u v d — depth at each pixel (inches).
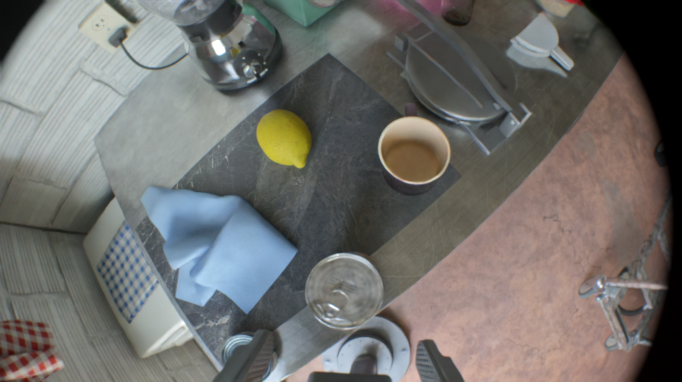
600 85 15.50
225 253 18.72
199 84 22.59
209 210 20.42
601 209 42.19
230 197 20.35
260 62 19.20
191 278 20.62
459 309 47.28
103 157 24.32
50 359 14.90
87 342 24.24
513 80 15.96
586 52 15.88
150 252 21.69
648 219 38.21
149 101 23.70
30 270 22.35
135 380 26.43
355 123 19.37
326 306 14.23
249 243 18.86
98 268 29.85
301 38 21.10
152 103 23.57
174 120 22.68
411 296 49.28
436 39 17.26
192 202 20.52
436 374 6.52
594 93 15.66
